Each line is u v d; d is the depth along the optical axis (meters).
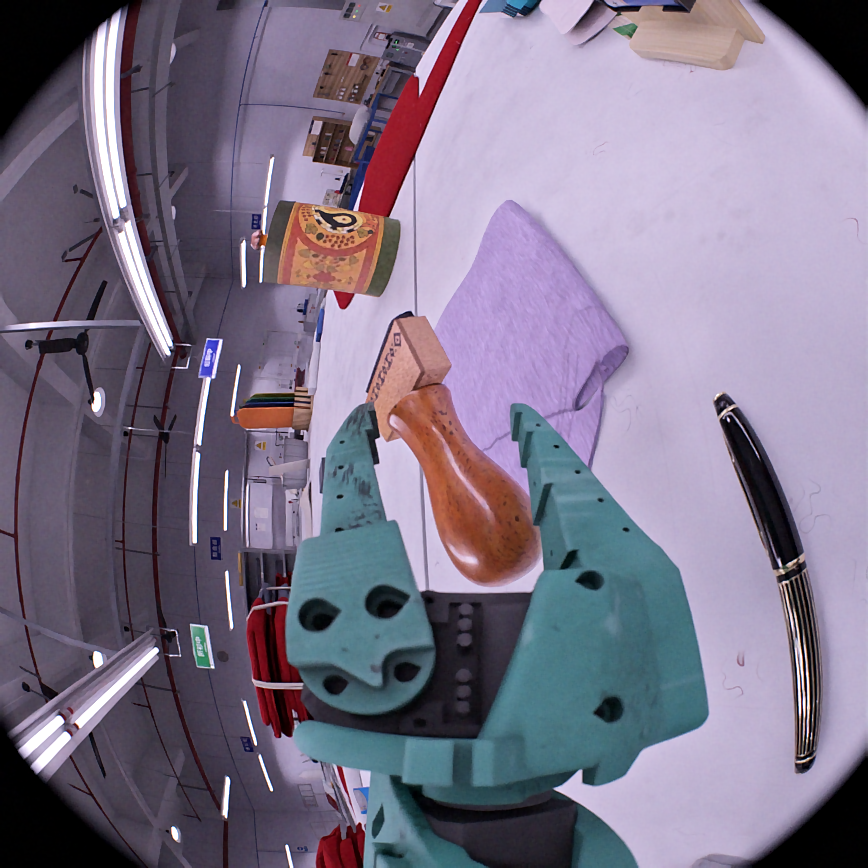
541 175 0.186
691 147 0.087
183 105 2.698
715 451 0.097
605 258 0.144
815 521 0.058
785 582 0.058
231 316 7.382
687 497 0.106
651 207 0.115
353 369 0.716
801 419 0.066
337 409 0.887
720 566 0.088
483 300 0.232
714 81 0.059
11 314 1.084
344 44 2.641
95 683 0.577
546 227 0.184
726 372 0.093
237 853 1.947
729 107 0.060
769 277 0.072
